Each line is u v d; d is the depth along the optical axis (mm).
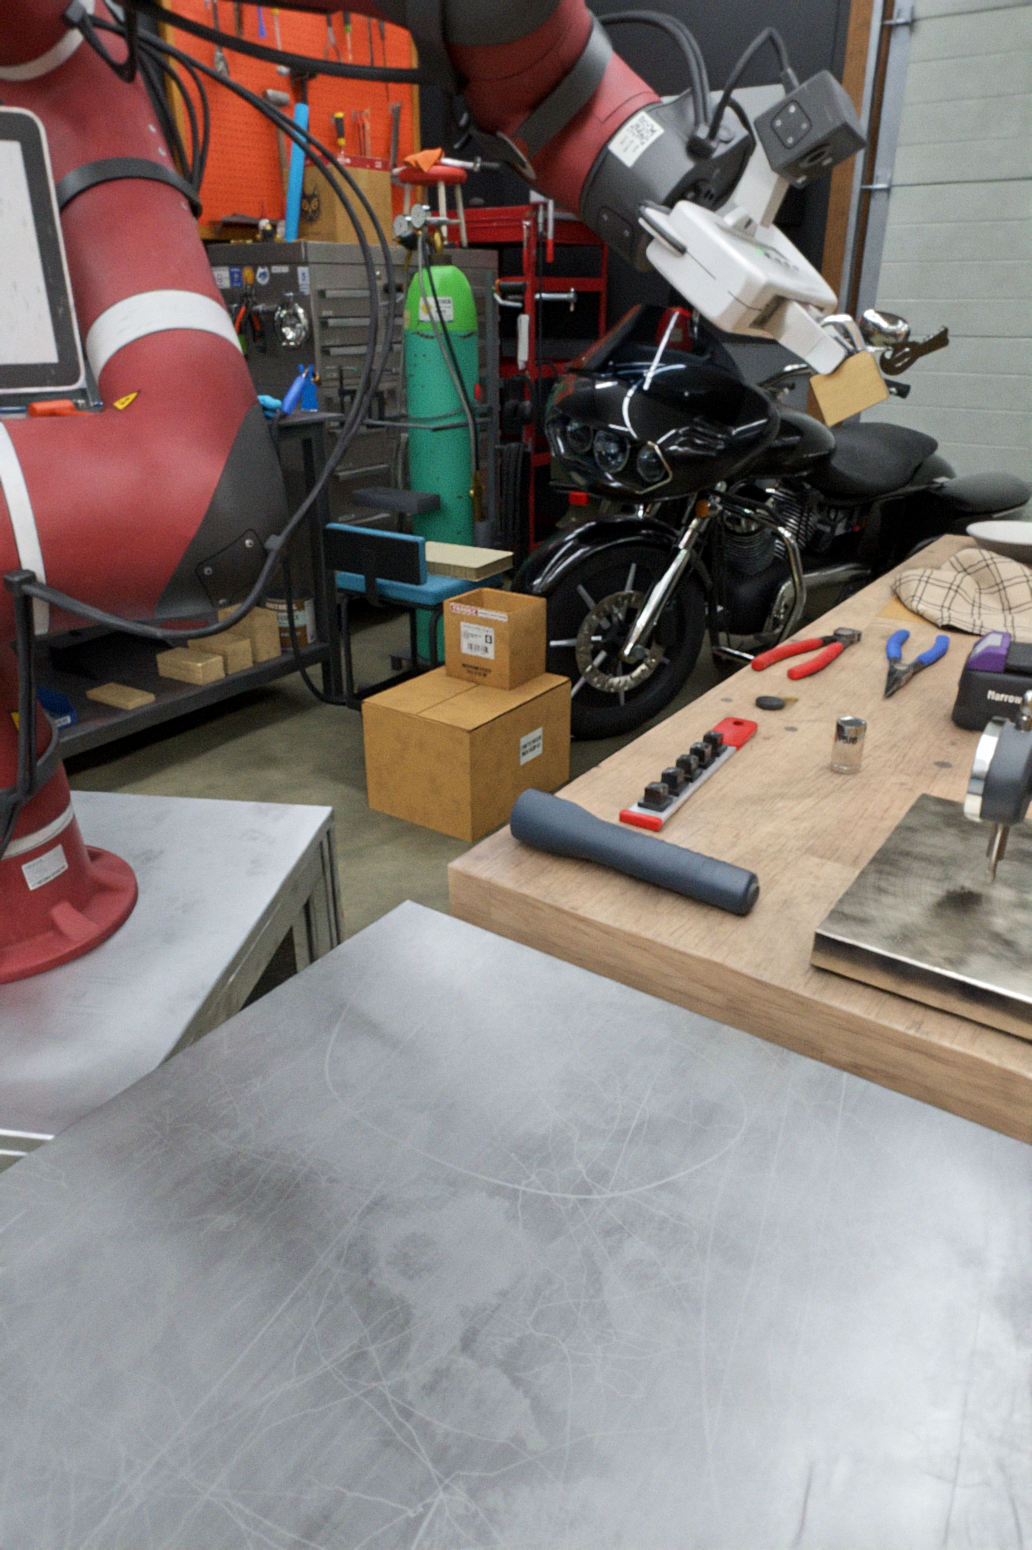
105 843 946
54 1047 690
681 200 648
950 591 1160
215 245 3648
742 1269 380
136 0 631
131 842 948
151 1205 407
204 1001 738
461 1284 374
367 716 2603
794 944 569
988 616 1124
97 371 724
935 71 3831
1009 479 3785
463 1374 343
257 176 3880
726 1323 360
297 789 2824
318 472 3128
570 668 2984
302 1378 342
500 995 528
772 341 4592
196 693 2950
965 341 4084
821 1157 429
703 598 3057
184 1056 486
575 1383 340
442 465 3327
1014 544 1348
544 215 4207
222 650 3061
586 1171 422
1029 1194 411
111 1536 298
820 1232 395
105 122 753
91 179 728
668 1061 483
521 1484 311
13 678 742
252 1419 329
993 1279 376
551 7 557
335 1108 455
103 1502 307
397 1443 322
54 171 753
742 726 836
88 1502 307
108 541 640
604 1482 312
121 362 703
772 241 705
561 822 640
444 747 2486
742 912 591
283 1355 349
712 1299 368
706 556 3116
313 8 586
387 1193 412
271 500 704
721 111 608
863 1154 430
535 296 4363
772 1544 296
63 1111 636
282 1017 512
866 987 534
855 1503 306
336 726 3236
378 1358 348
